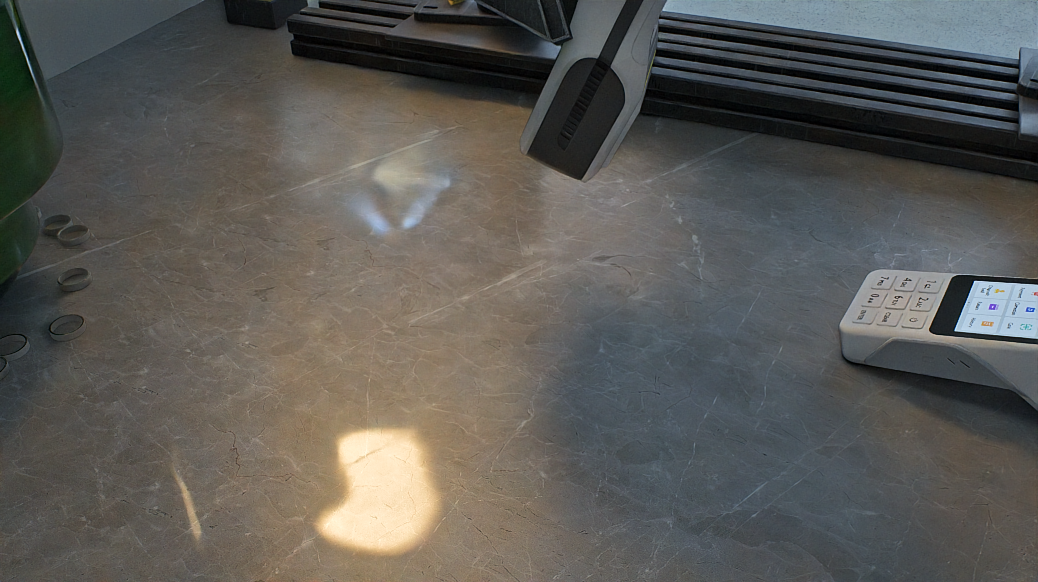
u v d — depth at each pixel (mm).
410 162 788
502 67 894
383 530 476
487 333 602
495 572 453
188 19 1080
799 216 707
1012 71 817
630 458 512
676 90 826
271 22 1040
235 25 1060
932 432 522
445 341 596
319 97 897
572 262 664
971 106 762
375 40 928
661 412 540
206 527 479
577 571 453
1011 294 543
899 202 720
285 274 660
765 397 548
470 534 472
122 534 476
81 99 908
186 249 689
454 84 914
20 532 478
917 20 3486
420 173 772
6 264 599
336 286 647
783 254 666
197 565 460
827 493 488
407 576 453
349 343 597
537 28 517
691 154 789
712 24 925
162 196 752
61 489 502
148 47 1013
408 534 473
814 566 452
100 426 540
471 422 537
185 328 613
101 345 600
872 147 781
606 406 545
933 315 545
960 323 531
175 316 624
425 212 723
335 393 559
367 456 517
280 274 660
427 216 718
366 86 915
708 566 453
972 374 520
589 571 453
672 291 634
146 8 1049
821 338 590
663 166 773
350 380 568
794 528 470
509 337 598
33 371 581
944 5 3611
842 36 888
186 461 517
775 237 684
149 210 735
